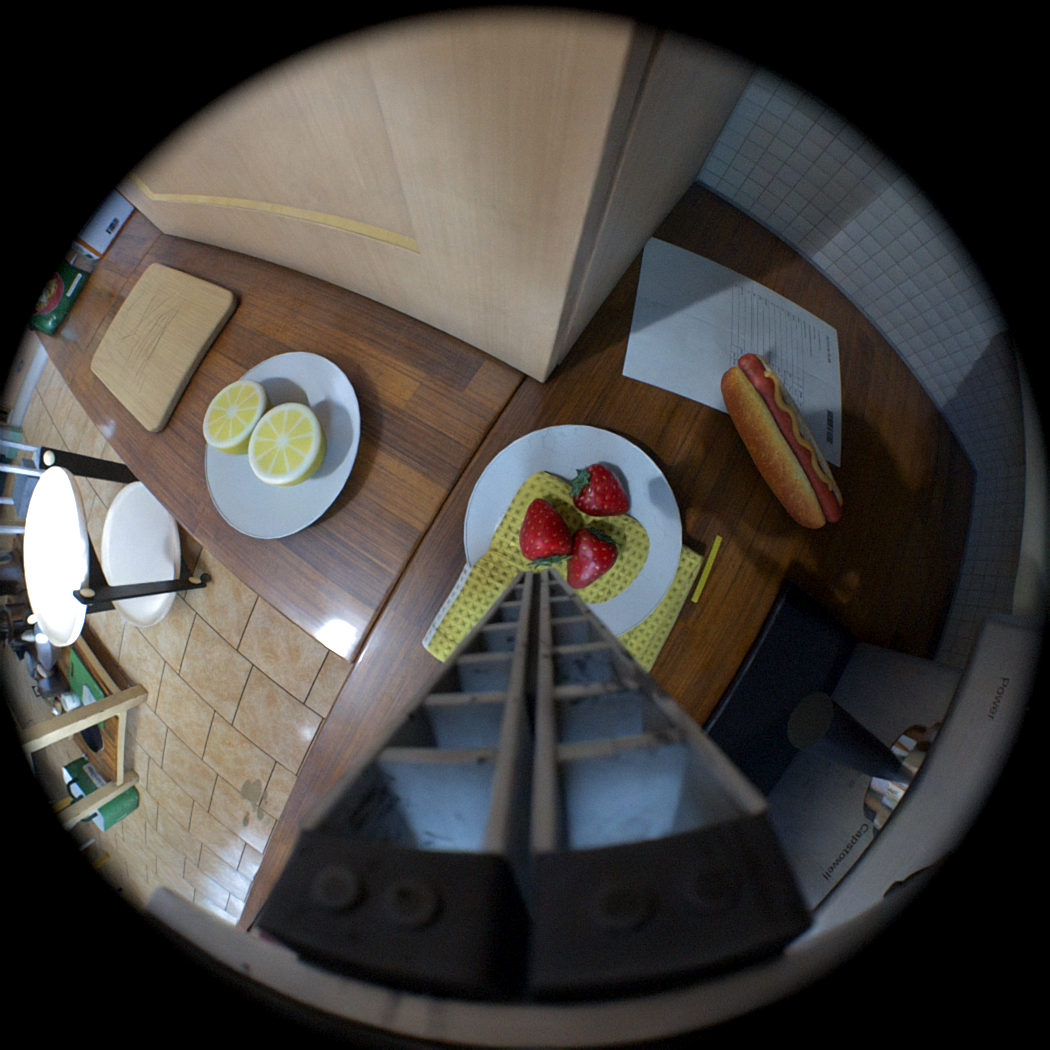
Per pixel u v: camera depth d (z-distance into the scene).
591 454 0.259
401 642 0.272
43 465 0.541
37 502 0.583
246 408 0.221
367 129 0.093
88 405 0.257
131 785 1.037
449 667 0.059
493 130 0.079
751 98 0.142
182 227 0.226
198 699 1.136
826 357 0.287
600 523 0.259
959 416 0.270
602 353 0.278
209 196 0.167
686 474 0.280
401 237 0.174
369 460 0.271
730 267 0.284
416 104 0.072
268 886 0.263
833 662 0.269
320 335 0.270
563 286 0.153
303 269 0.256
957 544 0.296
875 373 0.290
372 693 0.270
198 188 0.155
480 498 0.251
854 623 0.286
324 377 0.253
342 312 0.271
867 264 0.231
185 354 0.251
